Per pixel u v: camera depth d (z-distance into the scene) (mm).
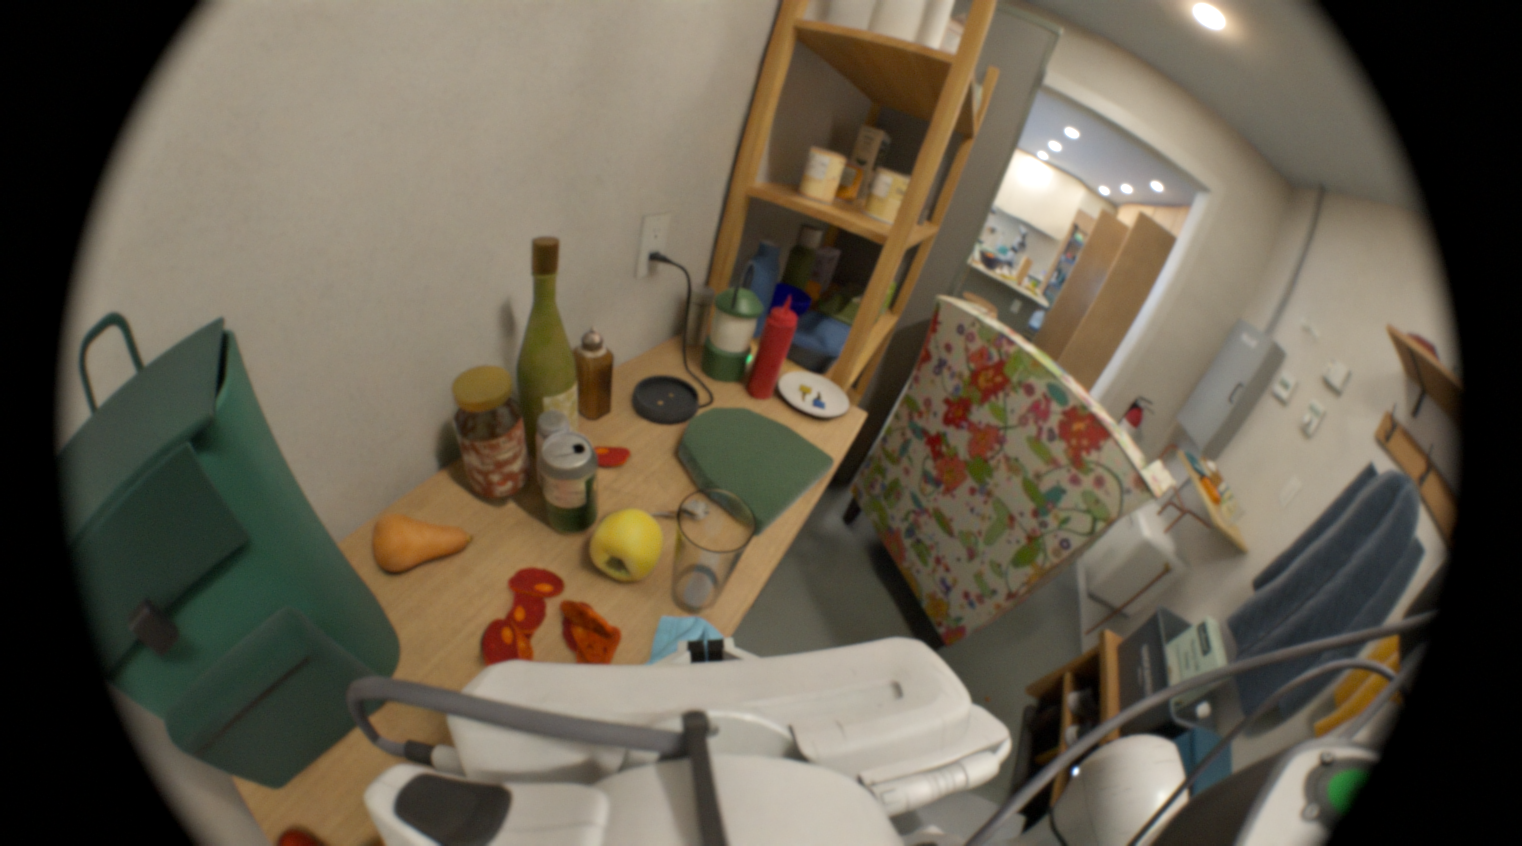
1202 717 558
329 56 120
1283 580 491
